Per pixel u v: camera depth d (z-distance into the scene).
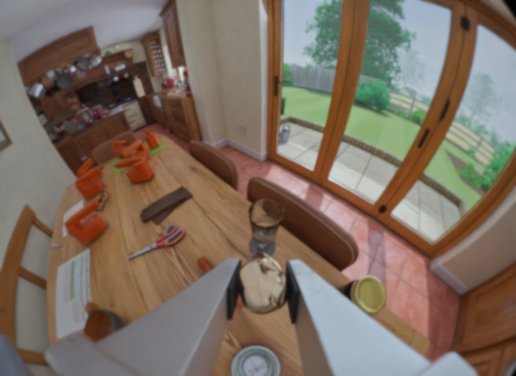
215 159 0.682
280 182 1.729
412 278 0.777
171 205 0.526
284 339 0.244
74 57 1.048
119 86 3.150
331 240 0.363
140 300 0.305
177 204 0.532
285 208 0.469
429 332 0.428
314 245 0.421
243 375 0.190
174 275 0.360
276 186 0.482
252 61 1.262
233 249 0.411
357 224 1.242
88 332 0.176
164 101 2.430
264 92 1.450
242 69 1.411
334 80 0.943
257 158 2.078
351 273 0.944
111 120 1.898
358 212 1.338
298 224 0.450
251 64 1.293
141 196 0.592
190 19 1.070
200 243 0.429
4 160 0.320
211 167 0.746
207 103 1.866
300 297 0.053
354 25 0.567
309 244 0.438
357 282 0.213
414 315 0.577
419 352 0.127
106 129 1.913
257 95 1.488
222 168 0.653
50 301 0.236
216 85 1.794
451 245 0.617
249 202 0.533
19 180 0.462
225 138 2.406
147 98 3.404
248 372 0.195
